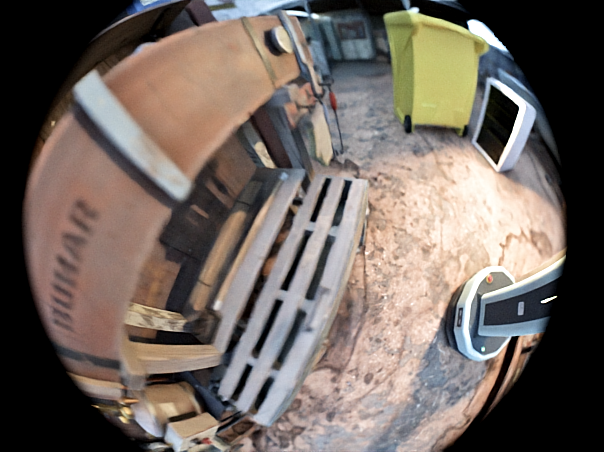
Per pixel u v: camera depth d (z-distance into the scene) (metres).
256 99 0.354
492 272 0.420
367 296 0.864
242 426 0.540
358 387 0.590
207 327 0.416
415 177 1.118
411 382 0.486
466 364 0.360
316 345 0.372
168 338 0.694
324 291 0.378
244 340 0.395
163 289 0.693
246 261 0.545
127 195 0.169
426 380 0.448
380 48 4.194
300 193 1.166
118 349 0.127
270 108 0.456
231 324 0.446
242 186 1.122
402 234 0.962
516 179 0.610
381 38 3.692
